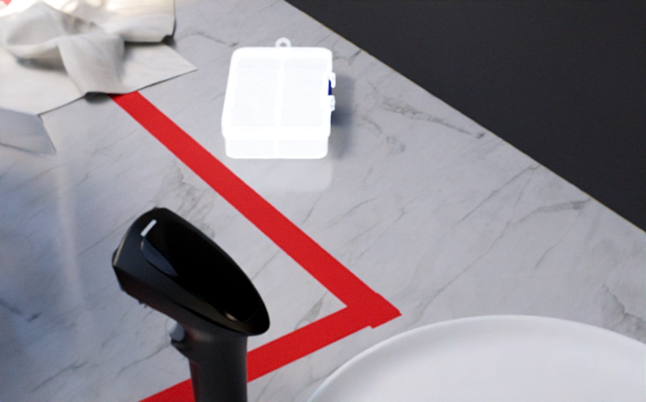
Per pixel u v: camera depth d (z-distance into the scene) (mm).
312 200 1086
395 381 885
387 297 980
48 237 1032
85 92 1203
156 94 1231
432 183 1112
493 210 1080
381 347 893
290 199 1087
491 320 920
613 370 899
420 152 1154
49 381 889
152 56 1293
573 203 1092
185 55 1299
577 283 999
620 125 1038
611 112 1041
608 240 1048
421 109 1218
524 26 1093
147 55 1294
